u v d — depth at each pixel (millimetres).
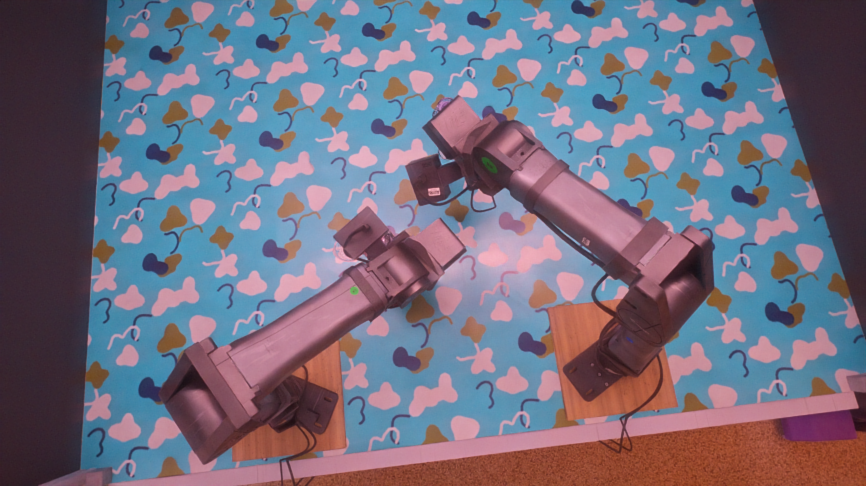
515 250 882
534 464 1550
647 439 1564
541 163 493
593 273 870
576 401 808
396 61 982
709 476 1535
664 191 907
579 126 942
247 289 870
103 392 829
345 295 480
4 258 702
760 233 885
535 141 505
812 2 863
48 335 765
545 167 491
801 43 897
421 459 800
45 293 769
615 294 861
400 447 806
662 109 949
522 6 1011
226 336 850
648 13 1003
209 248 890
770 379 822
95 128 938
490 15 1006
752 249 878
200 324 856
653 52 980
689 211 897
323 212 904
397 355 839
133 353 845
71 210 848
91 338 852
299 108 958
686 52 979
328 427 802
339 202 909
